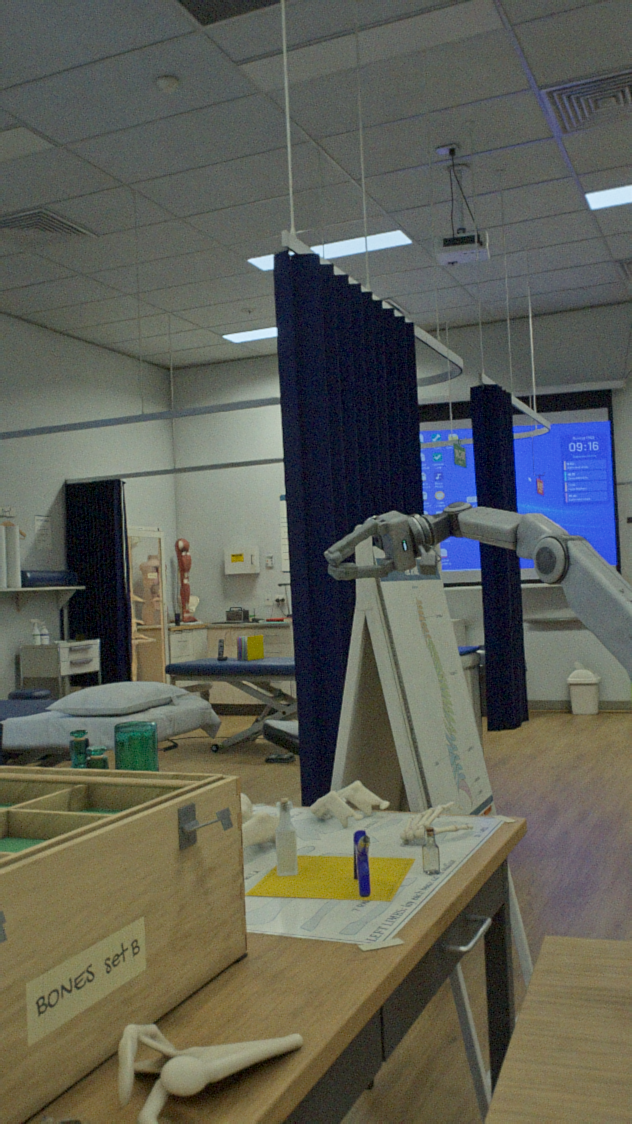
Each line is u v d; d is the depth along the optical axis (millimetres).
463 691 2276
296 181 5908
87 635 8782
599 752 6866
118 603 8654
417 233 6877
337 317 3274
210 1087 842
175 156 5498
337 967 1095
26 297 7932
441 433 9080
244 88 4787
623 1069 1059
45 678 8562
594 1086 1026
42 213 6204
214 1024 964
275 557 10178
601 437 8771
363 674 2023
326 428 3044
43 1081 814
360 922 1235
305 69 4624
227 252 7089
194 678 7764
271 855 1565
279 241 6913
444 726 2090
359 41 4406
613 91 4978
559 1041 1129
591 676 8713
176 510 10647
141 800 1178
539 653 9109
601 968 1333
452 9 4192
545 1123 961
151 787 1136
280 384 3040
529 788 5792
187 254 7084
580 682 8730
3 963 779
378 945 1152
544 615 9080
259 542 10251
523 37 4447
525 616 9148
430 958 1307
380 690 2136
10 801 1255
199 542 10532
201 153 5475
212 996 1032
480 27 4338
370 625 1920
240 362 10357
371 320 3476
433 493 9086
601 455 8768
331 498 3039
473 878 1409
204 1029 954
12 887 793
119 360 9838
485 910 1573
